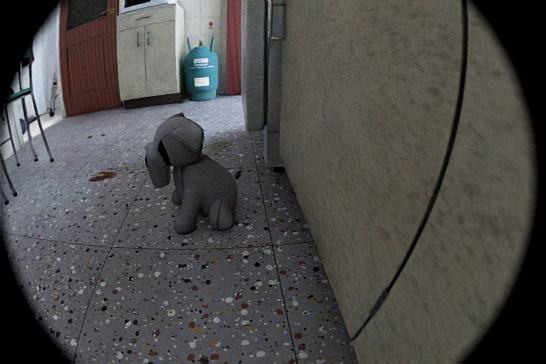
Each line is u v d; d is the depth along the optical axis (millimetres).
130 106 1890
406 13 126
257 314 384
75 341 255
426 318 123
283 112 632
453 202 113
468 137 98
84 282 387
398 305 161
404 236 165
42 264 390
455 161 111
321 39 308
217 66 1932
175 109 1740
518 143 62
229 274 466
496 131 77
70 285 367
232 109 1675
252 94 676
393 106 172
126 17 1431
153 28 1538
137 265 461
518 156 63
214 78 1930
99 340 279
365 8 179
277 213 650
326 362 293
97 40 1619
